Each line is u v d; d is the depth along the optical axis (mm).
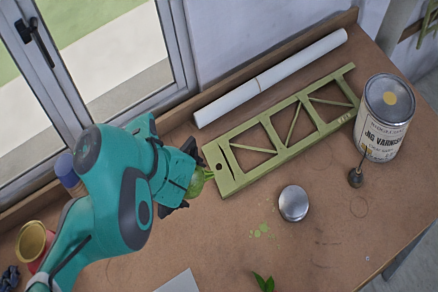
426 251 1713
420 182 975
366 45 1251
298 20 1299
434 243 1725
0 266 1018
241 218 1003
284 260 930
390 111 918
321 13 1337
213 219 1013
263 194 1029
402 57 1906
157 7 1051
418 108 1095
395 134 925
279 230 972
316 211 982
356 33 1285
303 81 1207
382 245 908
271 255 941
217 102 1148
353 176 983
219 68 1256
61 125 1135
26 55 914
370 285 1683
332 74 1183
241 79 1191
